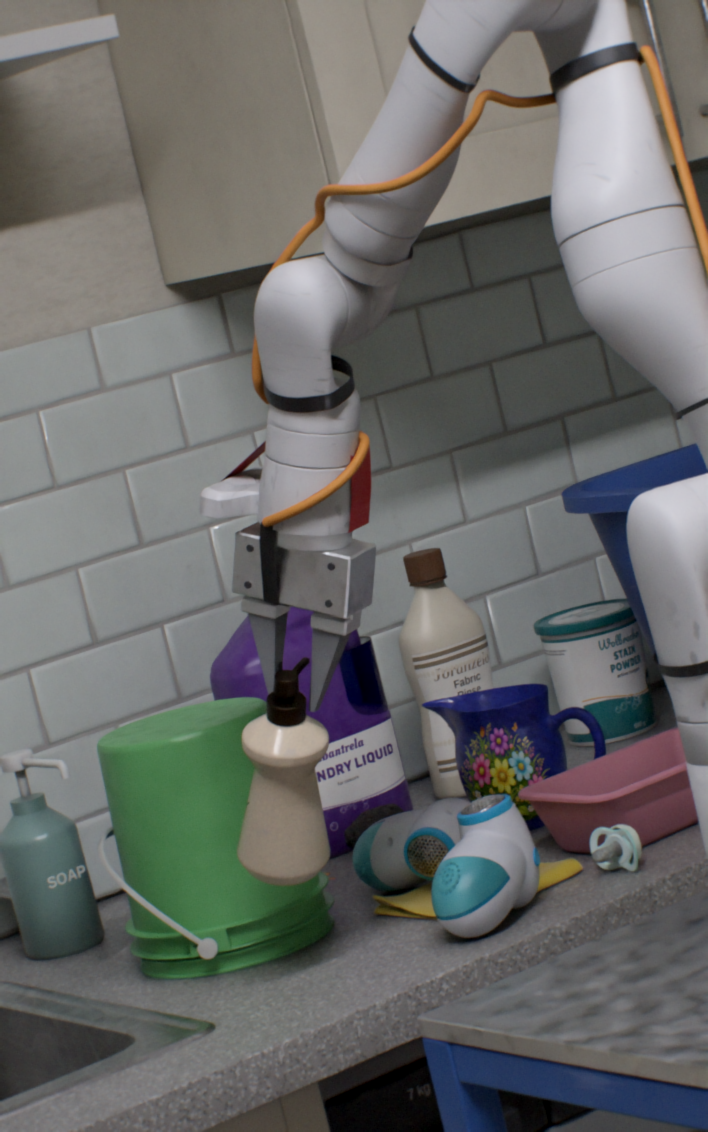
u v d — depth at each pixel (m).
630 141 2.021
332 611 2.257
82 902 2.649
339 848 2.783
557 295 3.158
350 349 3.006
